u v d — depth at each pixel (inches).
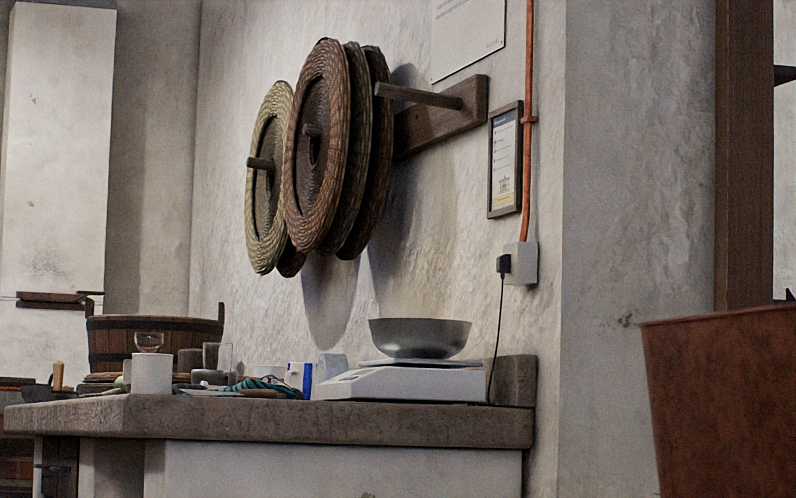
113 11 282.10
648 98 156.35
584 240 153.45
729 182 155.28
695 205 156.86
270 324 241.05
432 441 152.45
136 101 290.18
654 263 155.20
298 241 194.71
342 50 189.28
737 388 78.83
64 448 197.23
